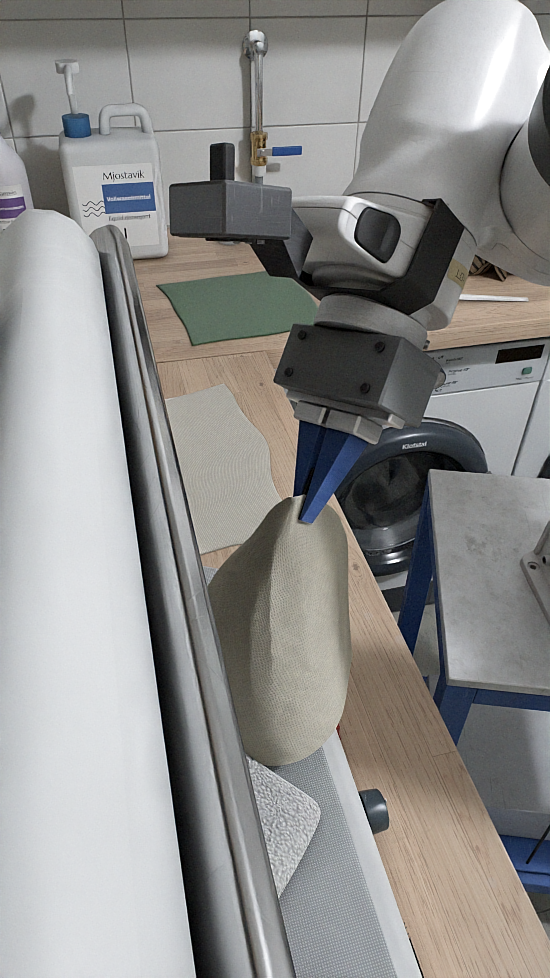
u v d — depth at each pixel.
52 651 0.126
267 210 0.305
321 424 0.404
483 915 0.502
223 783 0.120
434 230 0.358
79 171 1.291
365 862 0.473
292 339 0.418
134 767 0.118
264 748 0.435
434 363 0.389
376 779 0.580
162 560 0.166
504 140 0.379
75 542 0.151
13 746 0.111
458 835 0.545
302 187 1.611
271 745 0.433
